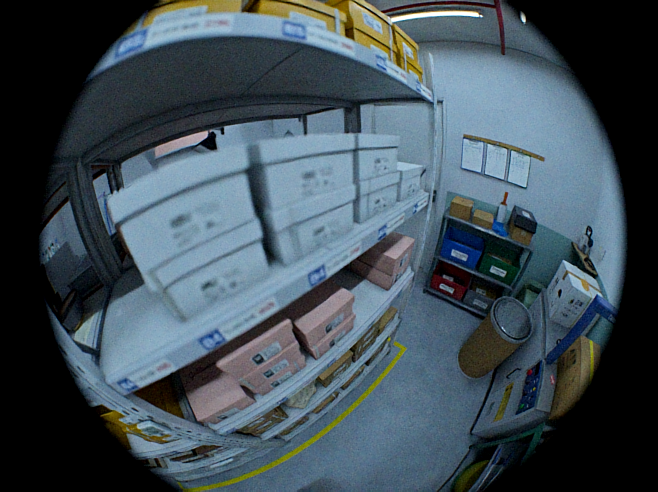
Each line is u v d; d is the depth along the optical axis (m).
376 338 1.024
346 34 0.238
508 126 0.905
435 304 1.804
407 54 0.357
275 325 0.376
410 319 1.693
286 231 0.312
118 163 0.382
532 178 0.918
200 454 0.243
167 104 0.241
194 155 2.471
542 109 0.519
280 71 0.300
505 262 1.275
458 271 1.865
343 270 0.969
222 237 0.234
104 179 1.239
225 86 0.300
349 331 0.647
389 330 1.063
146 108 0.190
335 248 0.386
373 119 1.952
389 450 0.646
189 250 0.201
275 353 0.393
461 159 1.411
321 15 0.162
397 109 1.696
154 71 0.095
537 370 0.362
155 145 0.514
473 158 1.313
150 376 0.133
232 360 0.296
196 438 0.199
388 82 0.412
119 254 0.415
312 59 0.258
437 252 1.670
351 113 0.788
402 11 0.546
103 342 0.112
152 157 1.920
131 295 0.245
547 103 0.434
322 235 0.378
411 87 0.374
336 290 0.593
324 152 0.309
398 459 0.559
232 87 0.322
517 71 0.498
